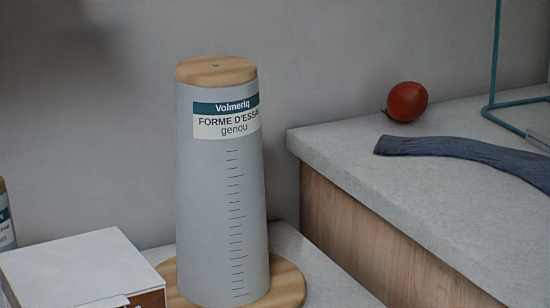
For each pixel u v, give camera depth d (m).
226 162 0.945
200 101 0.921
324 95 1.226
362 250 1.122
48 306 0.685
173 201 1.174
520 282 0.815
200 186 0.957
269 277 1.051
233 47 1.134
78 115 1.068
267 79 1.174
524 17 1.350
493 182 1.039
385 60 1.253
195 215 0.973
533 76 1.404
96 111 1.077
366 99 1.262
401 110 1.196
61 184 1.089
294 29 1.166
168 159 1.148
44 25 1.007
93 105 1.072
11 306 0.746
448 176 1.057
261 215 1.000
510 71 1.376
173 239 1.195
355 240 1.135
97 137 1.090
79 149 1.084
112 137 1.100
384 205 1.010
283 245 1.187
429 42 1.279
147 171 1.140
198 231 0.978
